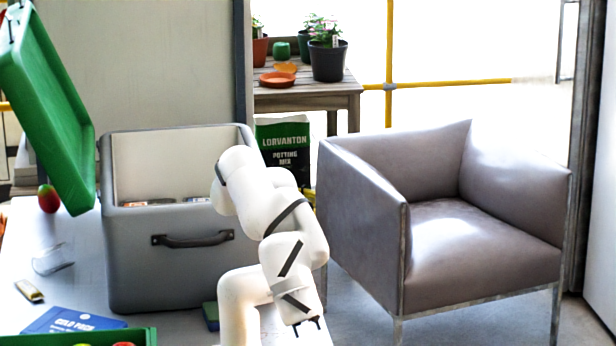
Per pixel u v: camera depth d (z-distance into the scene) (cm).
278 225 206.6
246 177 210.3
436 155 435.2
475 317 447.7
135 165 316.9
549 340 429.6
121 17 325.6
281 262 200.0
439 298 389.5
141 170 317.7
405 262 379.4
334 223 422.1
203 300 272.3
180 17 328.5
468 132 445.7
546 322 443.0
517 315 448.8
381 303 395.0
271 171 224.3
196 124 340.6
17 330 262.2
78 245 306.9
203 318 268.5
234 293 225.4
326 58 458.0
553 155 452.9
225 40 333.1
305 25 484.5
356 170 399.9
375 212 387.7
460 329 438.7
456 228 406.2
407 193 430.8
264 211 205.7
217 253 268.7
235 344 229.3
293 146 503.1
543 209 402.9
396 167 428.5
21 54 268.9
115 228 261.9
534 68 468.5
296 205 206.1
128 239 263.3
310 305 200.2
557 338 418.8
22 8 284.9
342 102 457.4
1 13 567.3
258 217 205.5
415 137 436.1
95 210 329.6
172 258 267.1
